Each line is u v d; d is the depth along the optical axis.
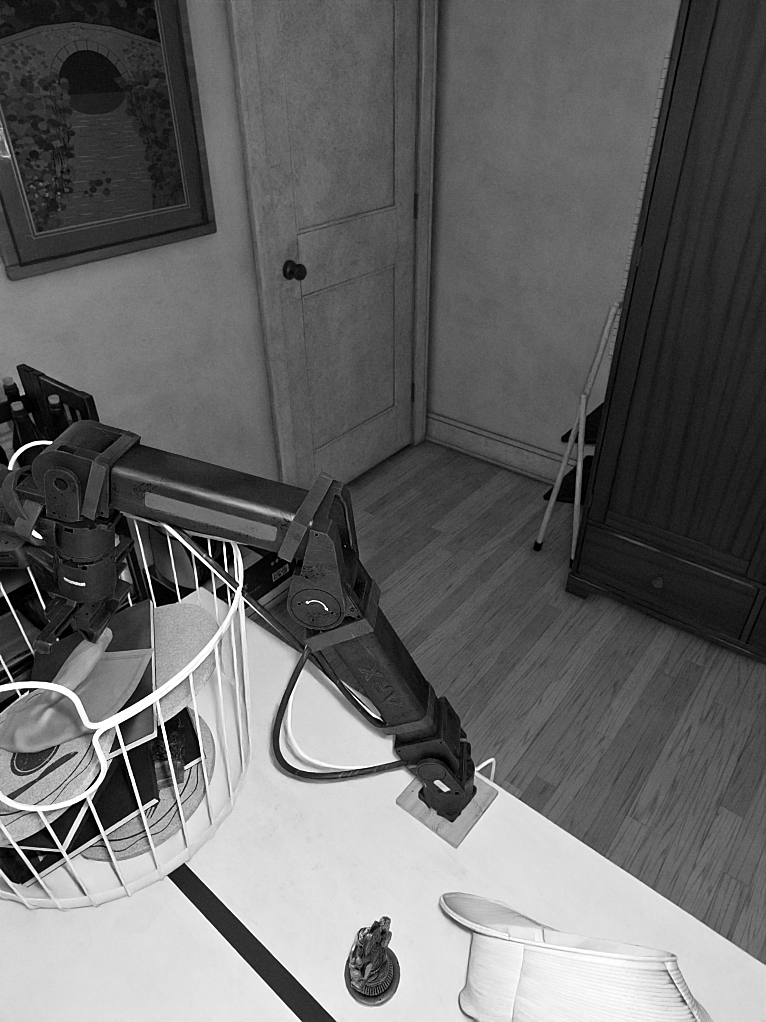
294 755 0.913
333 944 0.721
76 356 1.762
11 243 1.522
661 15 1.957
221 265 2.016
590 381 2.094
